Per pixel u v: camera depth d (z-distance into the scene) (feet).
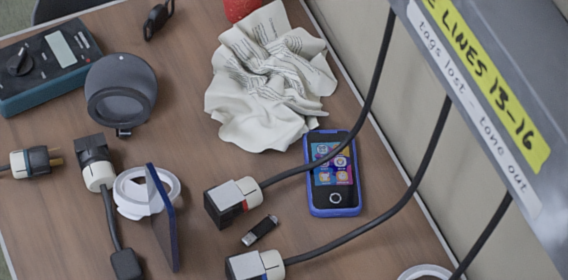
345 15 4.870
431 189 4.582
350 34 4.891
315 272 4.476
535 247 3.817
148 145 4.806
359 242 4.555
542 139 3.004
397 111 4.661
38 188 4.678
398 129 4.719
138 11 5.224
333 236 4.569
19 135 4.826
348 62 5.037
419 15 3.518
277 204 4.651
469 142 4.069
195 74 5.022
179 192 4.580
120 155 4.776
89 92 4.813
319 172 4.678
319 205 4.588
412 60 4.328
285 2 5.266
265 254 4.381
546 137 2.980
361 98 5.032
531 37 3.082
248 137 4.818
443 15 3.349
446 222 4.541
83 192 4.670
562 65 3.029
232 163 4.761
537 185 3.123
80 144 4.642
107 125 4.721
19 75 4.818
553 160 2.984
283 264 4.409
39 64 4.866
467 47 3.265
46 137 4.822
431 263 4.503
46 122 4.866
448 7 3.296
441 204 4.530
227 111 4.855
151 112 4.903
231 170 4.741
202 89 4.976
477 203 4.179
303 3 5.262
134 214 4.542
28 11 8.592
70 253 4.508
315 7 5.215
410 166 4.727
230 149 4.800
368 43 4.719
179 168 4.743
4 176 4.708
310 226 4.594
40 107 4.910
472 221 4.280
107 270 4.468
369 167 4.758
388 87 4.668
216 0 5.267
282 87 4.836
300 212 4.631
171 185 4.618
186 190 4.683
